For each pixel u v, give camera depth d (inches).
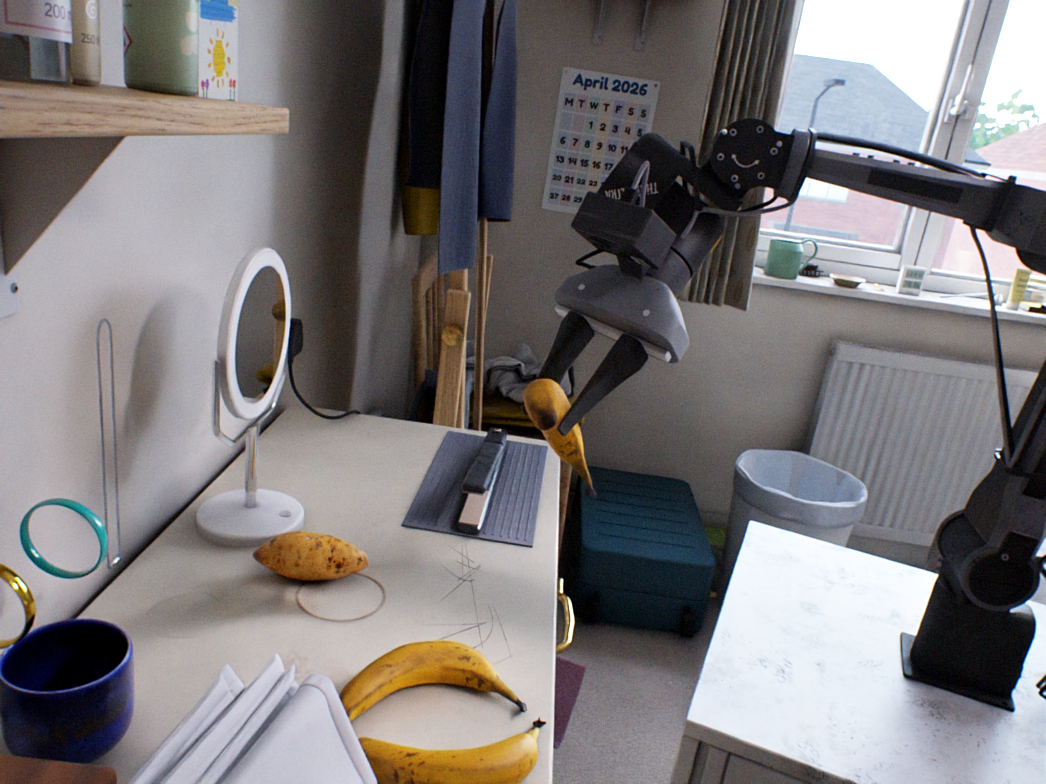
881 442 96.16
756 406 99.56
